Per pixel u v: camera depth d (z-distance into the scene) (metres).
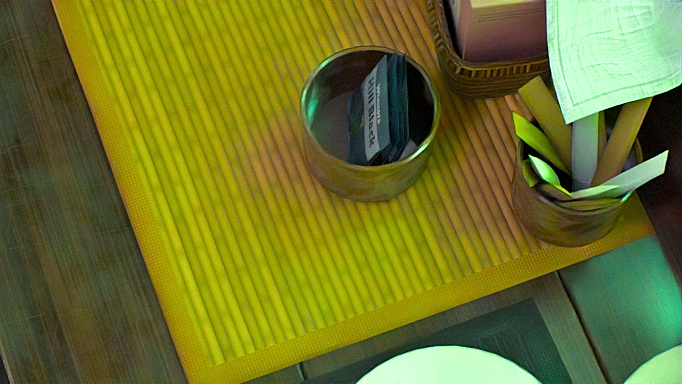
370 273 1.086
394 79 1.062
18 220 1.102
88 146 1.125
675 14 1.021
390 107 1.060
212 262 1.088
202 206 1.104
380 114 1.059
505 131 1.129
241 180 1.112
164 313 1.075
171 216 1.100
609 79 1.025
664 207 1.111
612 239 1.098
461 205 1.106
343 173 1.062
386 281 1.084
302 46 1.154
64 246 1.095
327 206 1.105
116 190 1.112
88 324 1.073
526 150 1.088
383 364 0.982
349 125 1.111
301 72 1.145
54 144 1.125
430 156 1.107
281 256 1.090
